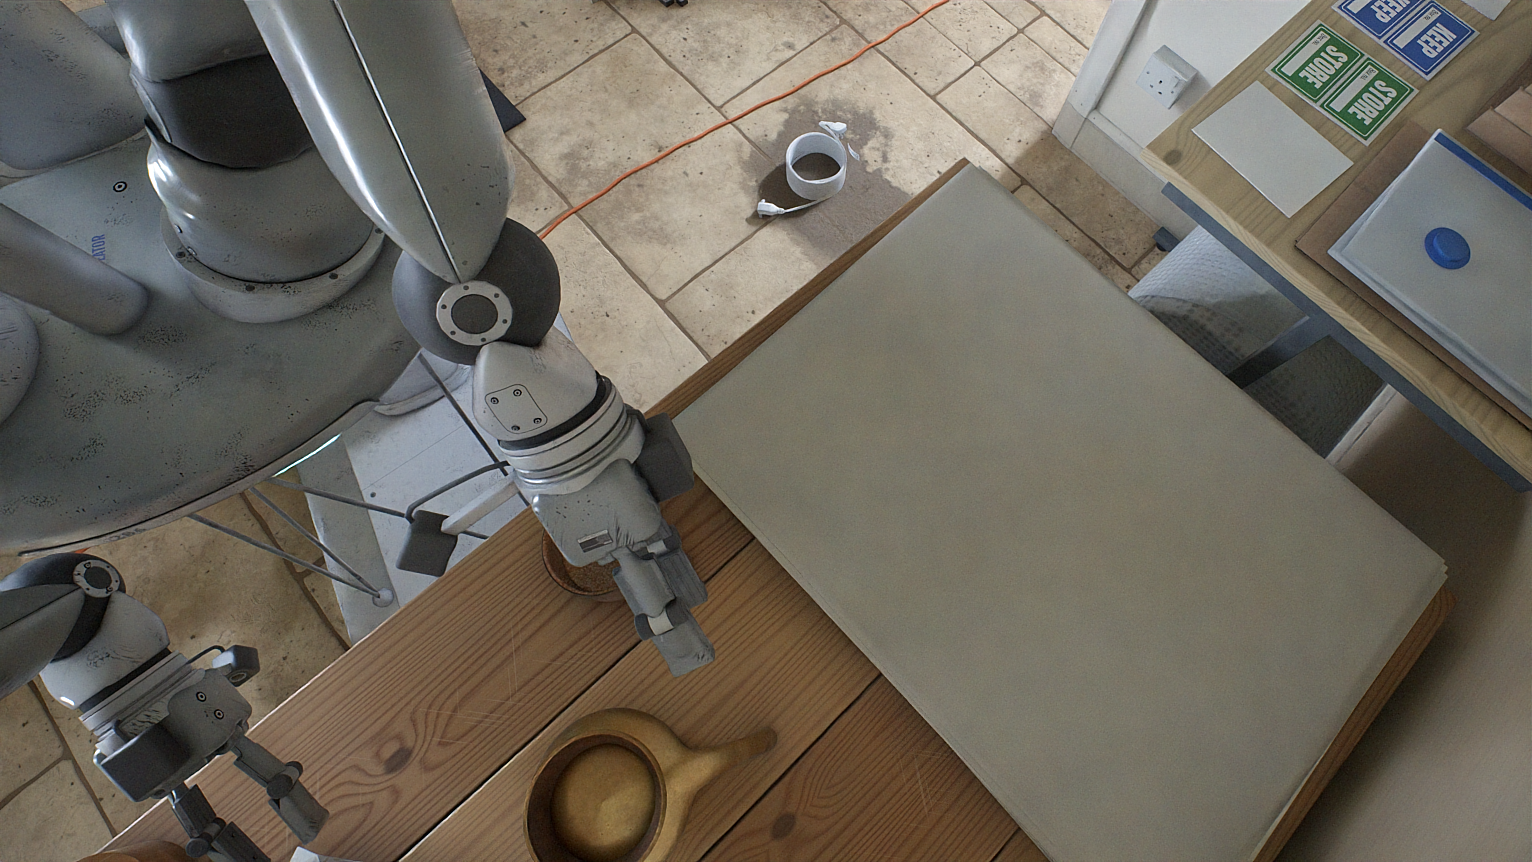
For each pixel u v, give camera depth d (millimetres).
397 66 314
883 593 749
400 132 321
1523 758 618
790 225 1816
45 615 536
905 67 2001
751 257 1781
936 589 753
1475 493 1010
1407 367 774
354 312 676
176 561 1482
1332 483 812
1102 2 2116
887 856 700
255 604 1462
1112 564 771
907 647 733
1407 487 1186
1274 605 764
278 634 1446
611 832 595
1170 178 851
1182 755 711
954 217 905
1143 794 698
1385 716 794
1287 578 774
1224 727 722
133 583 1465
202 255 615
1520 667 700
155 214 699
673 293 1740
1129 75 1668
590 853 592
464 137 336
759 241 1797
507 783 705
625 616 761
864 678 752
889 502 781
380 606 1260
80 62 677
